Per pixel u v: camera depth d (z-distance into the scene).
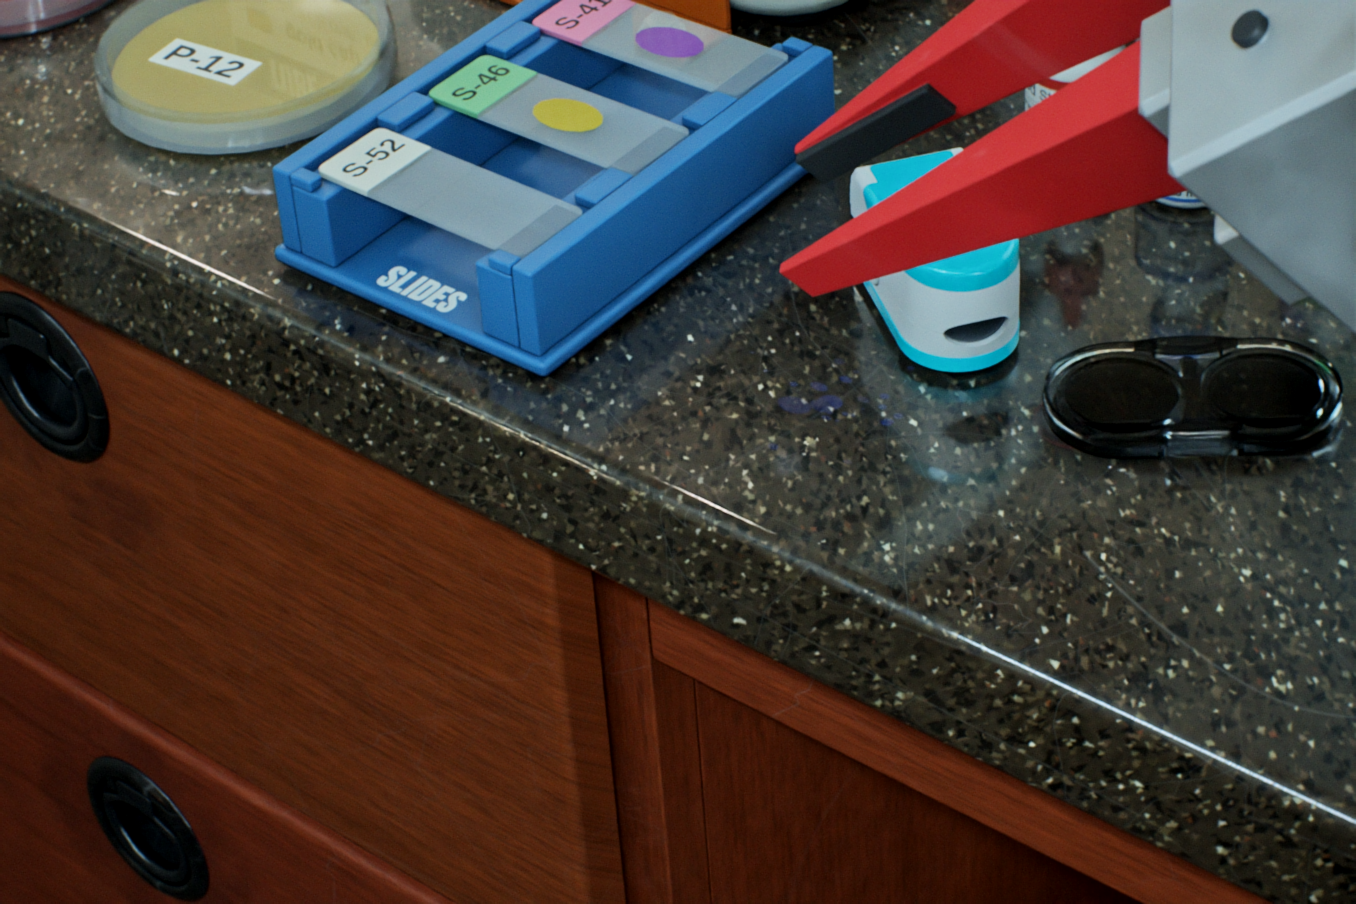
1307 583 0.743
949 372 0.817
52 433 1.044
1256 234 0.454
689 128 0.862
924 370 0.819
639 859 0.986
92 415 1.018
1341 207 0.446
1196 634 0.731
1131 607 0.740
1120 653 0.728
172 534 1.032
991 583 0.750
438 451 0.838
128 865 1.193
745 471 0.790
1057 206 0.515
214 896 1.156
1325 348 0.816
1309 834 0.690
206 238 0.889
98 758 1.158
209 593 1.036
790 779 1.020
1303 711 0.708
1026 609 0.742
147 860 1.175
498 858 1.002
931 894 1.138
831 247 0.541
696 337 0.836
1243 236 0.455
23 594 1.130
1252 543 0.756
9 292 1.019
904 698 0.761
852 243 0.538
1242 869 0.711
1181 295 0.838
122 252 0.893
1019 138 0.510
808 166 0.567
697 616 0.800
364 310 0.855
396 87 0.882
